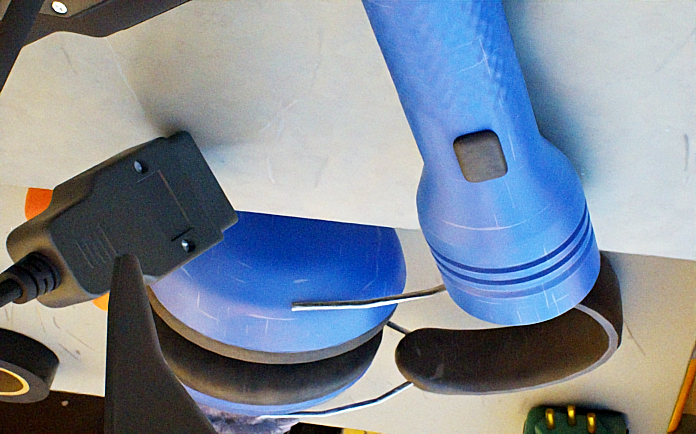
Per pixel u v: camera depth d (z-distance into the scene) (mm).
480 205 372
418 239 612
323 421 803
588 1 349
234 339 545
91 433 2300
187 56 397
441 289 545
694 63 363
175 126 429
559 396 722
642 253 446
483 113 347
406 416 777
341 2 366
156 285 552
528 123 361
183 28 387
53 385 825
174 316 554
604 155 404
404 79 341
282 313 534
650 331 647
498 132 353
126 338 192
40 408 2332
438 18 320
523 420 755
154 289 554
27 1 294
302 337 544
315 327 541
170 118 426
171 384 182
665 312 630
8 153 459
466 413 760
